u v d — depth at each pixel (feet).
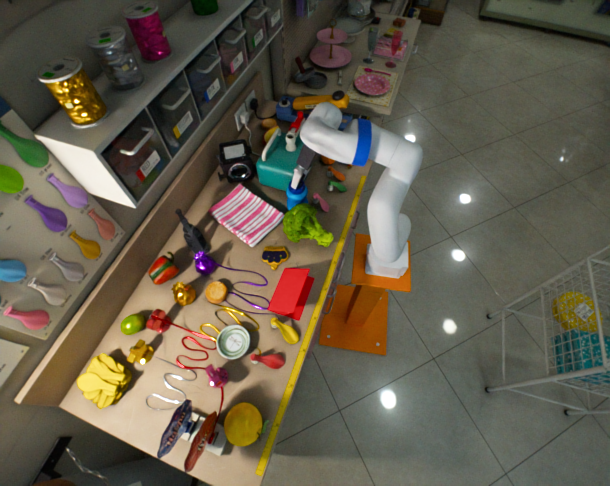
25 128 1.832
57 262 2.304
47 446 2.755
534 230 7.055
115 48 1.851
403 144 2.351
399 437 5.017
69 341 2.593
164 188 3.323
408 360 5.635
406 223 3.089
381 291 4.318
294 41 4.878
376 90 5.078
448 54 10.885
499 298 6.224
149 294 3.213
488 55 10.881
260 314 3.101
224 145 3.801
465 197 7.551
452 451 4.904
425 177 7.884
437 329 5.918
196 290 3.234
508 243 6.881
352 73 5.357
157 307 3.141
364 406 5.258
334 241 3.528
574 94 9.744
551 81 10.099
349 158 2.390
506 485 4.654
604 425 5.035
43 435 2.677
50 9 1.772
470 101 9.491
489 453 4.879
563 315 4.168
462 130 8.799
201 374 2.816
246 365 2.856
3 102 1.679
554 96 9.671
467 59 10.727
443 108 9.307
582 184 7.771
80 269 2.530
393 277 3.765
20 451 2.481
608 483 4.617
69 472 3.138
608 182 7.810
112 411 2.657
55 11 1.801
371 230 2.735
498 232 7.031
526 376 5.465
